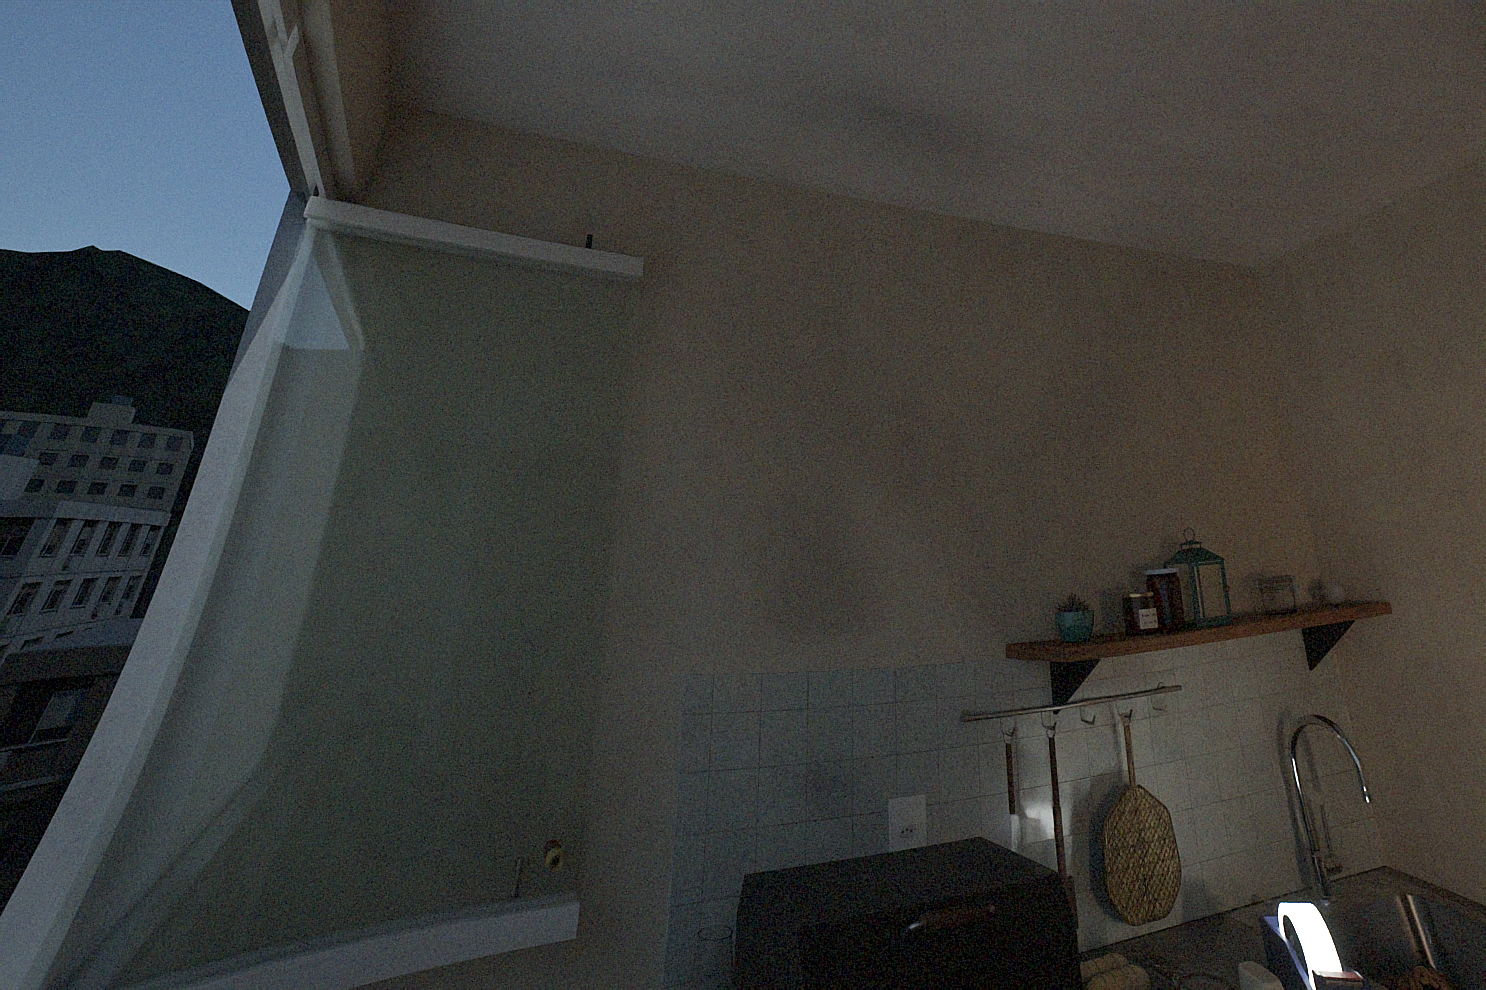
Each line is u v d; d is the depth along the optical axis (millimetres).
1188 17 1539
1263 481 2283
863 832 1424
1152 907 1500
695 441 1705
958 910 1028
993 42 1606
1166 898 1516
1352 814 1848
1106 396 2205
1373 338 2253
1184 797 1701
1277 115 1854
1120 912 1470
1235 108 1824
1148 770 1702
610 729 1360
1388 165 2092
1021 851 1512
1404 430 2087
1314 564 2207
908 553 1765
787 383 1857
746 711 1460
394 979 1094
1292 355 2505
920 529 1805
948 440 1948
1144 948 1473
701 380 1778
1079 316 2304
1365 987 1178
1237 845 1693
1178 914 1569
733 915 1279
